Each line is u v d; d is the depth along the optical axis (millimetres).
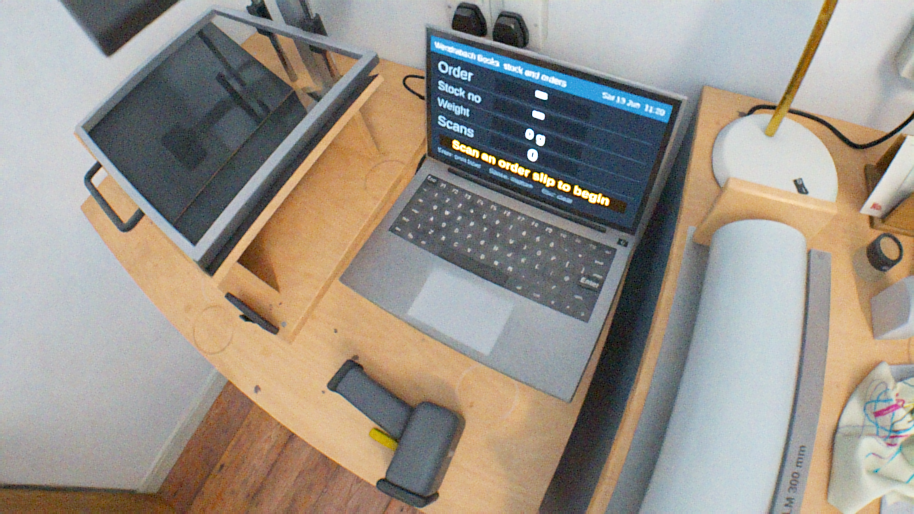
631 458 247
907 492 149
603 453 292
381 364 421
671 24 526
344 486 742
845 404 245
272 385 388
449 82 546
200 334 422
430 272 497
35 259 445
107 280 599
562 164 518
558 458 341
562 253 512
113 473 504
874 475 174
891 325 265
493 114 535
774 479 166
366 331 451
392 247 522
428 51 543
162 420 690
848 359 275
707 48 527
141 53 653
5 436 297
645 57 578
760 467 167
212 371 879
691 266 368
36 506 274
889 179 346
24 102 433
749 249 283
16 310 389
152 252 503
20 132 428
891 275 325
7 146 404
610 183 498
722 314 257
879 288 318
